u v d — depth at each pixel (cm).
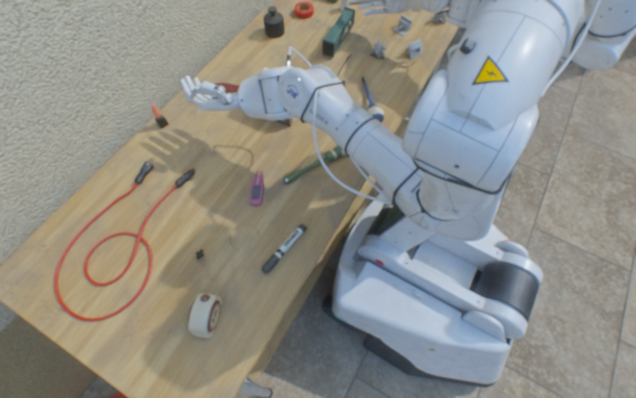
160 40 95.0
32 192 82.7
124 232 82.2
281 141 95.1
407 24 113.5
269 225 83.8
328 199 87.1
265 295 76.3
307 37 114.2
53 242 81.6
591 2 65.0
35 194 83.5
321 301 149.7
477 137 35.0
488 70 33.7
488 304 105.0
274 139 95.4
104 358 70.4
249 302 75.6
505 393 134.3
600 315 147.7
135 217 84.6
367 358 139.7
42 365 109.4
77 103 82.7
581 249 161.0
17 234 83.9
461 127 35.3
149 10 88.4
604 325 145.9
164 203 86.4
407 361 125.0
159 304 75.3
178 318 74.0
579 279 154.7
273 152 93.5
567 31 37.5
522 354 140.7
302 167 91.4
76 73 79.5
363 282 115.3
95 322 73.6
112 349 71.2
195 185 88.7
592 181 177.6
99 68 83.6
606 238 163.6
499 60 33.7
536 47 34.1
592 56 76.0
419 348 113.9
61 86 77.9
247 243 81.7
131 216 84.7
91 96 85.0
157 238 82.2
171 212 85.3
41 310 74.6
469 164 36.4
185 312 74.6
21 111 73.1
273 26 110.2
